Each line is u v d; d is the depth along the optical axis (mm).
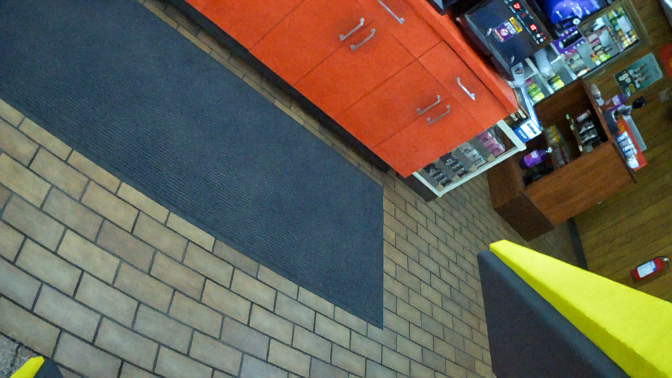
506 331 57
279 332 1807
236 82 2323
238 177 2037
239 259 1839
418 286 2657
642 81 5025
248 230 1938
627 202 5409
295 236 2125
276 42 2293
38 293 1199
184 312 1549
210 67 2230
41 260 1251
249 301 1776
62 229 1350
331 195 2459
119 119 1702
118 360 1292
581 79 4052
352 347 2053
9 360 1040
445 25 2192
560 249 5142
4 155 1288
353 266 2319
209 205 1848
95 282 1358
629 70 4945
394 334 2305
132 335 1368
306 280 2044
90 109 1618
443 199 3412
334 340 1997
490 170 4331
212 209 1850
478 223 3684
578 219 5855
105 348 1280
